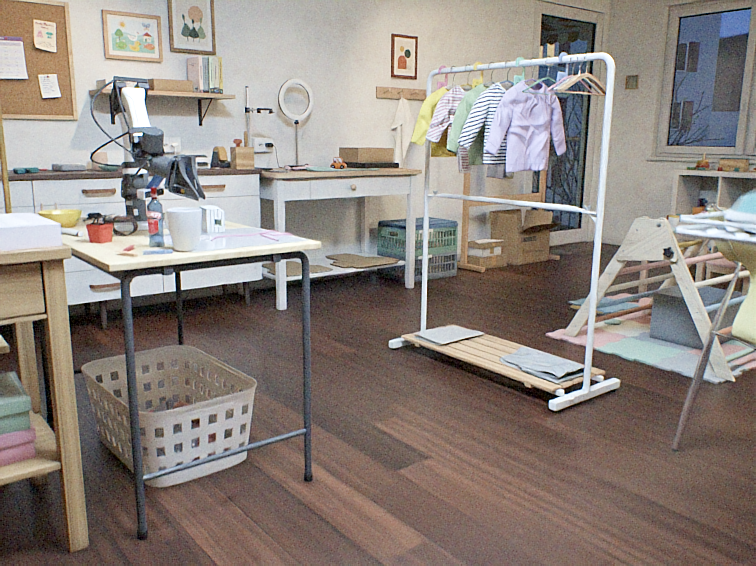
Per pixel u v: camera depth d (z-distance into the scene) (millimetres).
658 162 6222
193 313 3954
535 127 2737
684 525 1834
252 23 4250
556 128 2829
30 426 1640
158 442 1950
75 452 1650
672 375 2996
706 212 5584
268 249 1810
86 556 1674
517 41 5721
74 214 2143
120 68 3816
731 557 1696
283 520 1839
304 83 4403
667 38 6080
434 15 5127
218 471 2103
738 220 998
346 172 4136
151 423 1926
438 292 4548
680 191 5734
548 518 1861
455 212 5621
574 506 1923
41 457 1664
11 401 1603
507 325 3767
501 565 1655
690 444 2321
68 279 3397
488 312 4042
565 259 5829
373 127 4959
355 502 1933
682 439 2359
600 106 6574
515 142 2679
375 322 3801
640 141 6335
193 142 4149
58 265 1553
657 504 1938
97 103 3774
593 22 6298
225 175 3816
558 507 1917
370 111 4918
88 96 3739
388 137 5059
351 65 4751
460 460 2190
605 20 6394
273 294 4444
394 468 2133
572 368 2715
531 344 3425
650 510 1907
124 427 2041
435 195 3216
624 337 3526
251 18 4240
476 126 2731
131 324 1630
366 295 4442
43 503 1912
